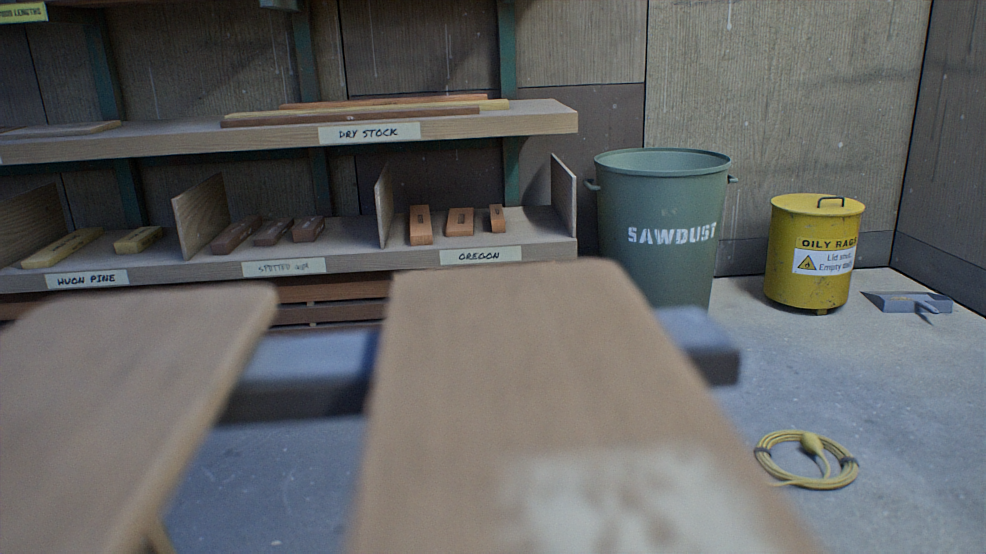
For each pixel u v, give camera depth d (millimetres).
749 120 2538
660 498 367
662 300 2228
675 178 2058
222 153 2426
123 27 2271
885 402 1805
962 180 2345
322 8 2297
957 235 2388
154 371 538
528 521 354
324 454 1690
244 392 582
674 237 2137
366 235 2235
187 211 2065
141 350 577
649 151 2477
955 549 1282
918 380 1907
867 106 2549
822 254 2268
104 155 1894
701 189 2088
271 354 623
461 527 352
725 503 360
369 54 2362
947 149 2409
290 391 585
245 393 582
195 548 1381
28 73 2299
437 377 510
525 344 559
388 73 2389
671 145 2552
